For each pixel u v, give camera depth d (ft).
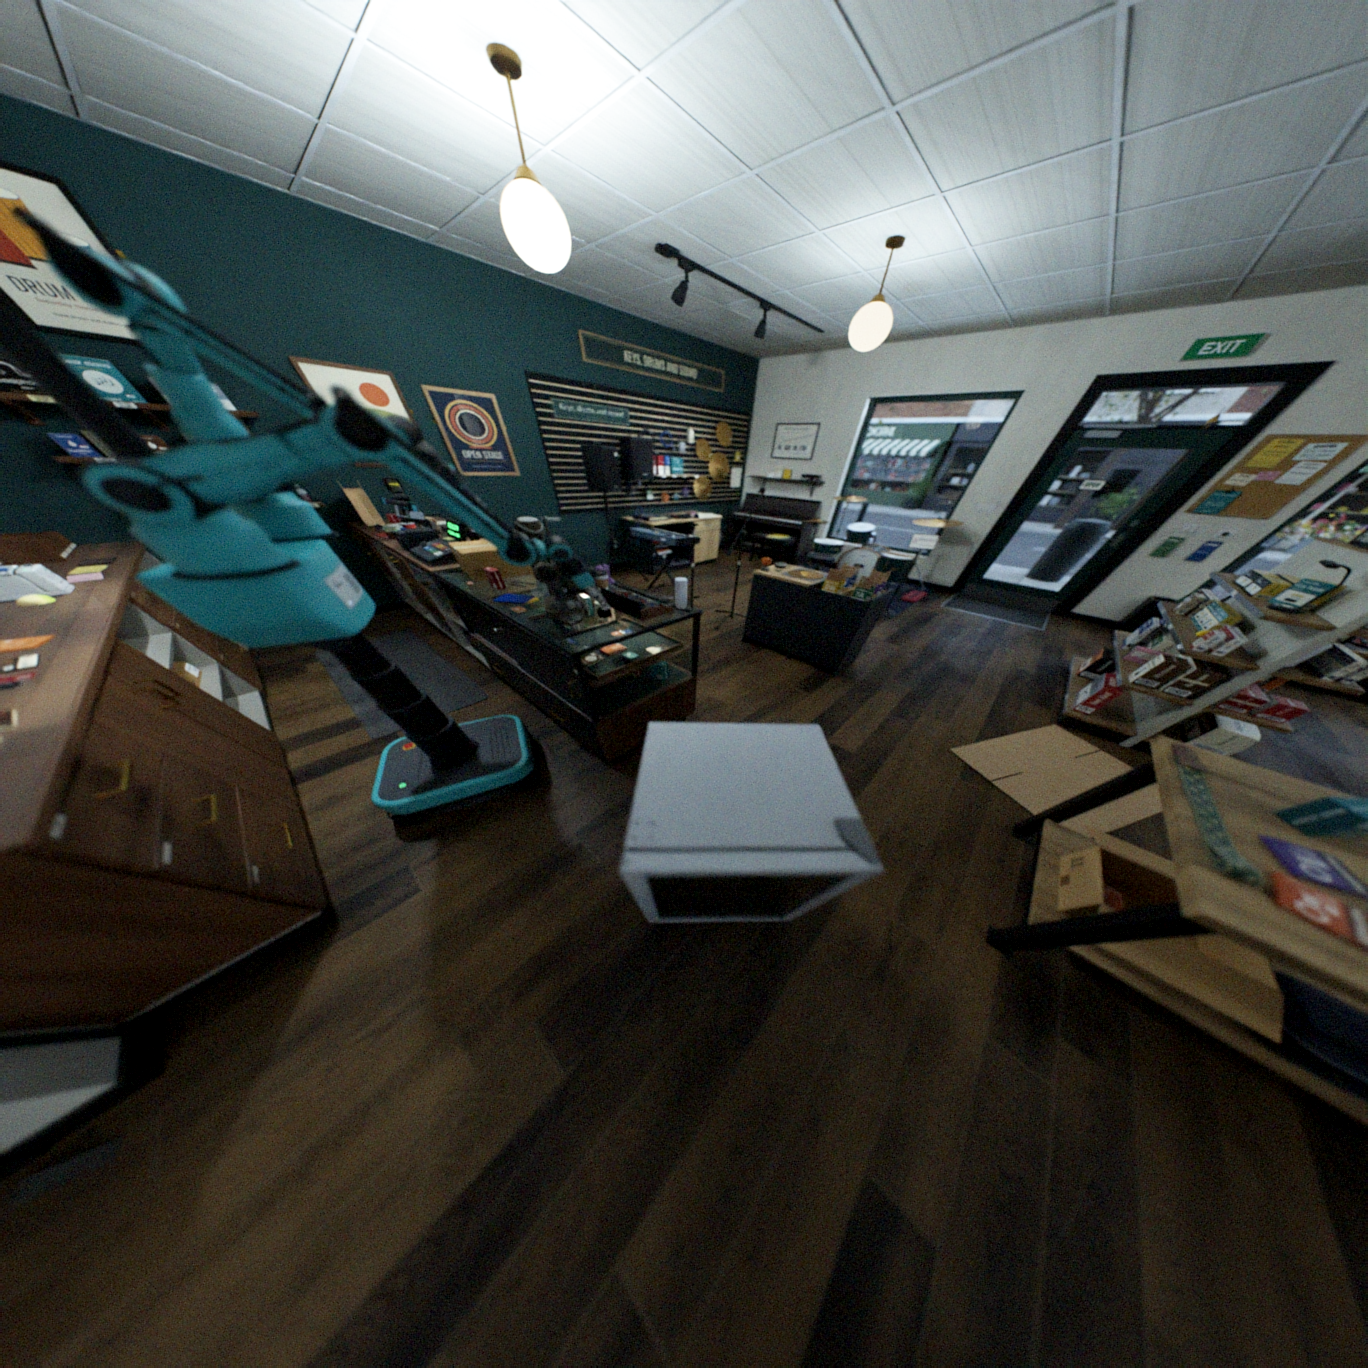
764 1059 2.984
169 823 2.738
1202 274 6.860
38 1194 2.303
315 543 2.836
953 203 5.382
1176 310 8.242
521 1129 2.620
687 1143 2.601
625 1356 1.979
